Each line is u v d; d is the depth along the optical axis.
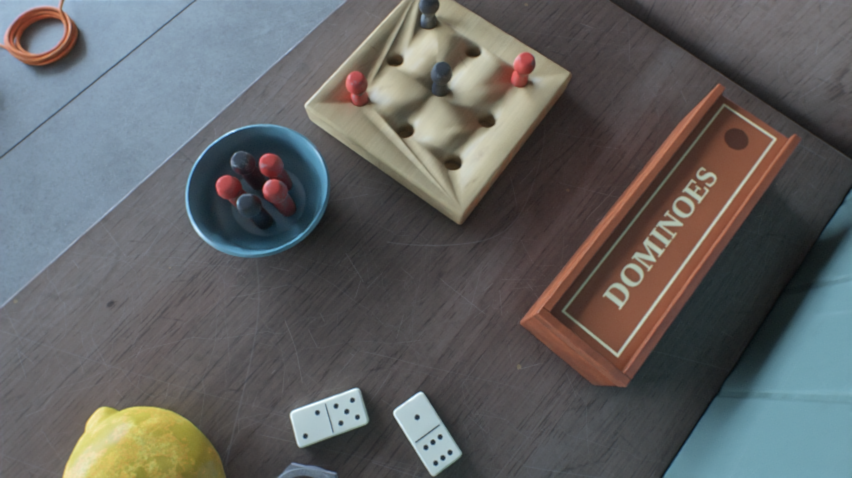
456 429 0.321
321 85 0.395
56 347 0.334
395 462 0.315
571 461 0.317
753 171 0.327
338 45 0.406
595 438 0.321
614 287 0.303
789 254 0.358
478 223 0.363
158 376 0.329
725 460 0.275
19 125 1.336
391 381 0.330
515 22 0.415
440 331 0.340
